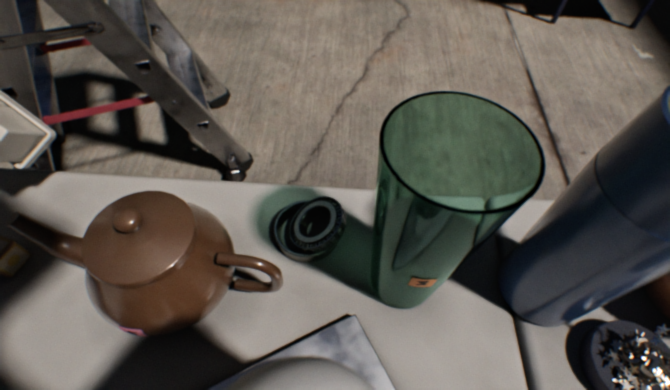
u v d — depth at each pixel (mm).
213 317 407
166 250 315
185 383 370
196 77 1305
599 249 287
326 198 458
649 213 244
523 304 399
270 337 398
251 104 1660
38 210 472
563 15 2164
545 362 394
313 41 1935
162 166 1451
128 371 374
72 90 1666
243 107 1647
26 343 385
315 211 459
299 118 1623
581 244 299
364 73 1808
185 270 328
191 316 345
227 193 497
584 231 292
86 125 1554
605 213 270
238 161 1388
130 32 905
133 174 1425
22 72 882
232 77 1755
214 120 1203
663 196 233
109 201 484
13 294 413
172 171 1440
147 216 324
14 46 831
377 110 1669
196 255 336
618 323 397
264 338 397
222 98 1606
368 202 498
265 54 1860
